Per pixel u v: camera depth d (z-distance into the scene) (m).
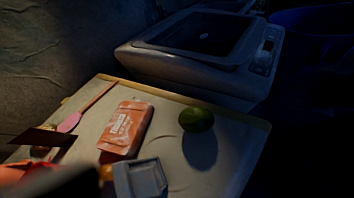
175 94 0.322
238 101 0.363
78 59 0.463
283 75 0.912
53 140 0.264
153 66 0.378
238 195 0.187
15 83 0.331
